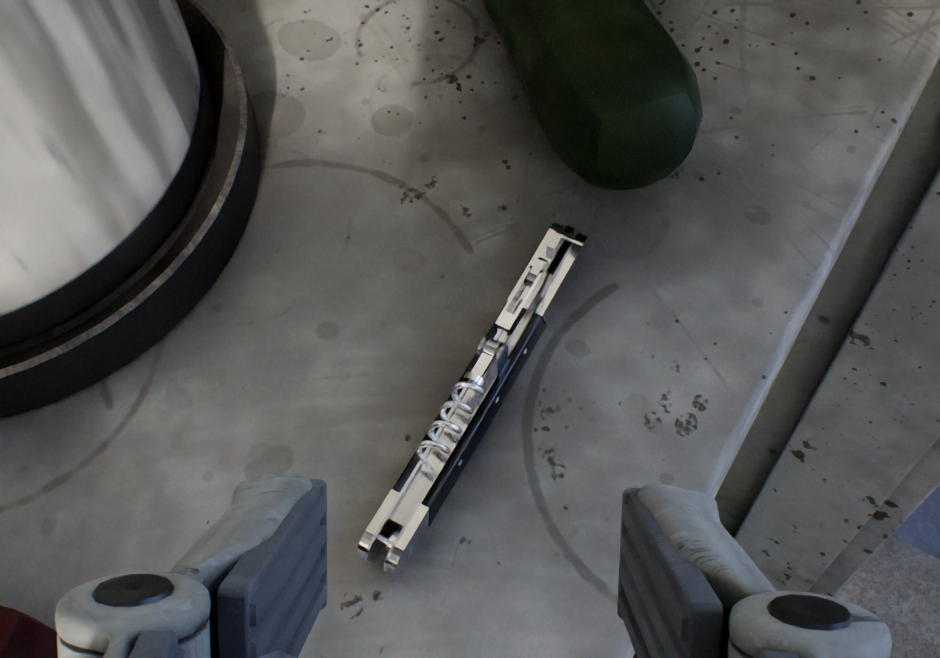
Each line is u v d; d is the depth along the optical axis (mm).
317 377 306
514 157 342
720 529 137
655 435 290
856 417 623
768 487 753
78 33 252
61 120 257
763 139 339
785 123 342
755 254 317
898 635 1133
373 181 341
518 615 268
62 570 282
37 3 238
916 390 572
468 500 285
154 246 307
